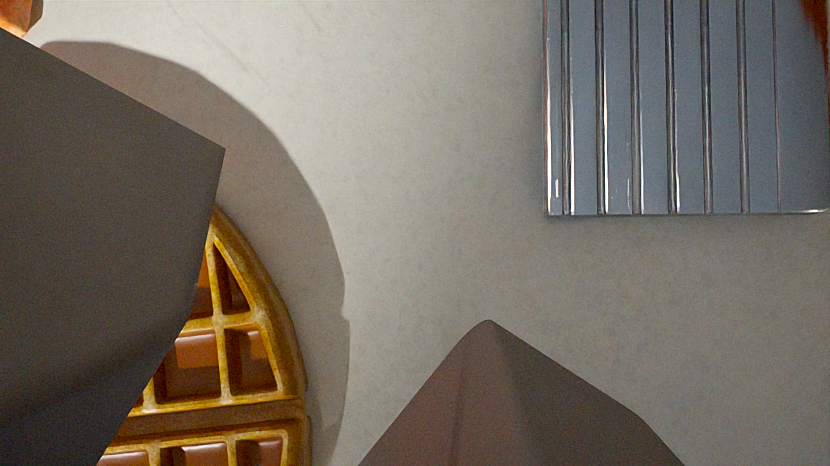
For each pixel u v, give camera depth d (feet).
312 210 0.790
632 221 0.741
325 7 0.803
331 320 0.778
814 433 0.704
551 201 0.725
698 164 0.707
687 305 0.728
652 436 0.166
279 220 0.794
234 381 0.739
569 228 0.750
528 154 0.761
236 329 0.745
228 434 0.728
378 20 0.793
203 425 0.755
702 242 0.730
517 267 0.755
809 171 0.694
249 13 0.815
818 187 0.693
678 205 0.707
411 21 0.788
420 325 0.765
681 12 0.719
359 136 0.788
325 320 0.779
